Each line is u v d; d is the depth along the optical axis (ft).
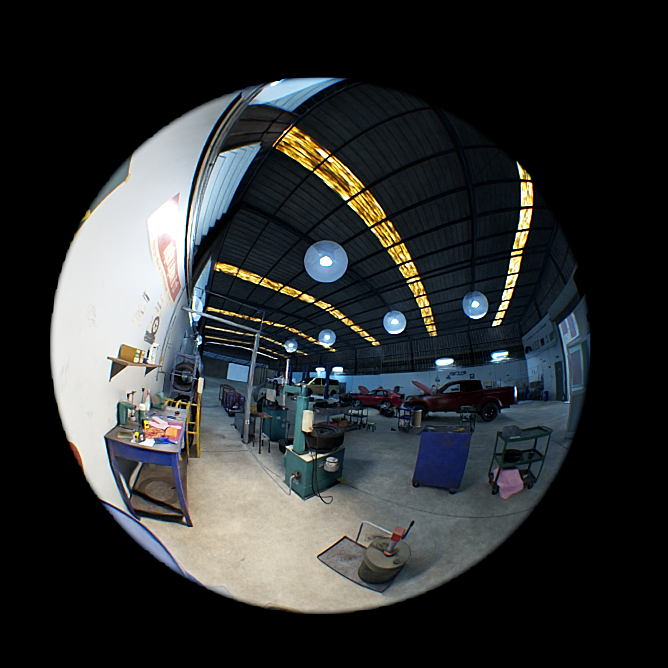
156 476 1.887
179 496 1.455
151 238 1.559
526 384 13.281
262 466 5.927
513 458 1.575
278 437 10.325
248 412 8.638
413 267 18.114
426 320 30.711
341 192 8.924
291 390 6.212
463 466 3.022
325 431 6.257
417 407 17.842
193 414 6.706
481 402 11.306
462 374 27.674
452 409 14.118
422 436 4.809
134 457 1.070
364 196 9.118
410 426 13.744
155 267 2.391
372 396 34.311
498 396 9.801
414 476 4.286
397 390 33.074
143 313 2.580
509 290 12.962
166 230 1.988
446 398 15.154
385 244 14.837
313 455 4.928
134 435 1.402
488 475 2.405
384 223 11.866
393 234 13.078
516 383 15.680
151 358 3.237
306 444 5.234
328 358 66.598
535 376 10.417
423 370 36.112
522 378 14.541
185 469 3.106
